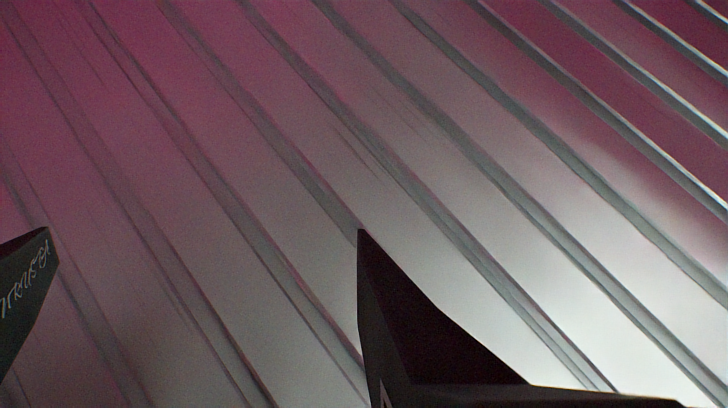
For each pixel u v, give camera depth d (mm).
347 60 320
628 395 57
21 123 289
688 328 249
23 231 259
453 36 332
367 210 272
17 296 112
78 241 258
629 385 235
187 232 262
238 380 242
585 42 334
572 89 325
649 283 259
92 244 257
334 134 293
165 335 238
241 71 312
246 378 242
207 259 256
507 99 315
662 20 347
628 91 317
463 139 301
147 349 235
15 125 288
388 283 101
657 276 261
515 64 323
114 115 294
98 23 342
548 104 309
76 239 258
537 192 281
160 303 245
